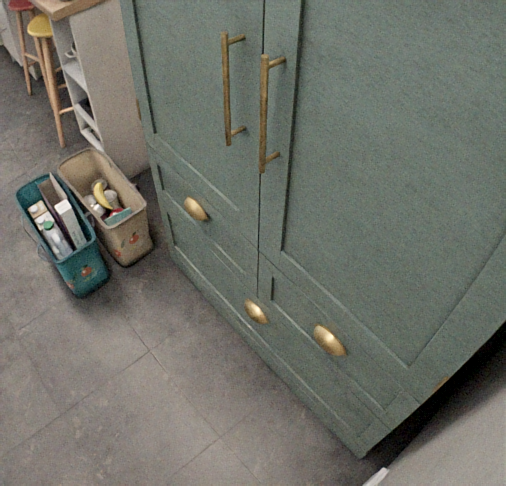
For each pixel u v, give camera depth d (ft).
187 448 4.531
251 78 2.385
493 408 2.157
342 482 4.335
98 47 4.916
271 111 2.418
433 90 1.565
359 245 2.509
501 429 1.661
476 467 1.533
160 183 4.576
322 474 4.390
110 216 5.874
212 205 3.798
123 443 4.522
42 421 4.590
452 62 1.426
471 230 1.788
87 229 5.472
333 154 2.257
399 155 1.900
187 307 5.532
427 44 1.464
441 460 2.274
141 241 5.721
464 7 1.256
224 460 4.470
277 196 2.876
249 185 3.089
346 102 1.974
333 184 2.396
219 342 5.274
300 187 2.663
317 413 4.675
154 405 4.799
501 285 1.762
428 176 1.830
